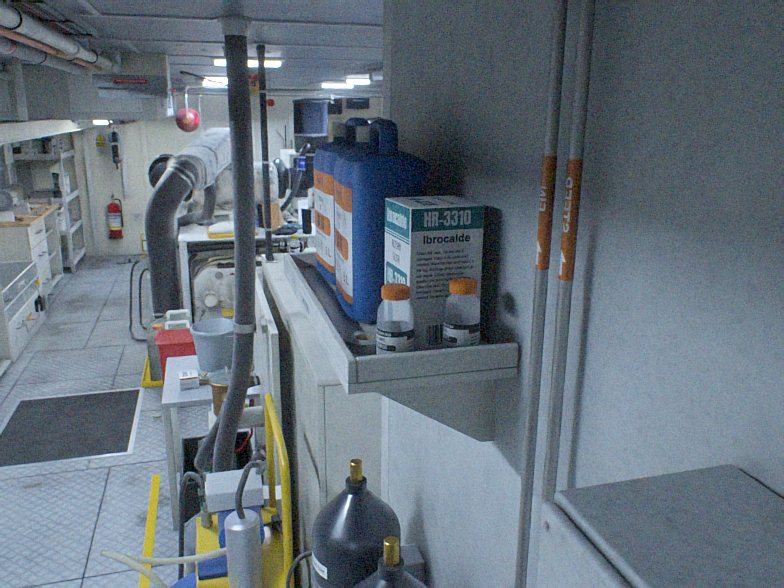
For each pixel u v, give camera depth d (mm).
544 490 736
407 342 811
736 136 479
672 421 566
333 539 1193
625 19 592
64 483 3363
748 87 466
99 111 4555
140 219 8530
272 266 2981
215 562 1894
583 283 687
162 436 3850
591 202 663
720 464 515
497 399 916
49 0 1626
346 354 795
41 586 2640
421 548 1321
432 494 1229
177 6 1829
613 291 637
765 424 470
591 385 685
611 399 652
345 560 1183
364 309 985
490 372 832
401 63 1241
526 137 786
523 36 777
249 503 1940
